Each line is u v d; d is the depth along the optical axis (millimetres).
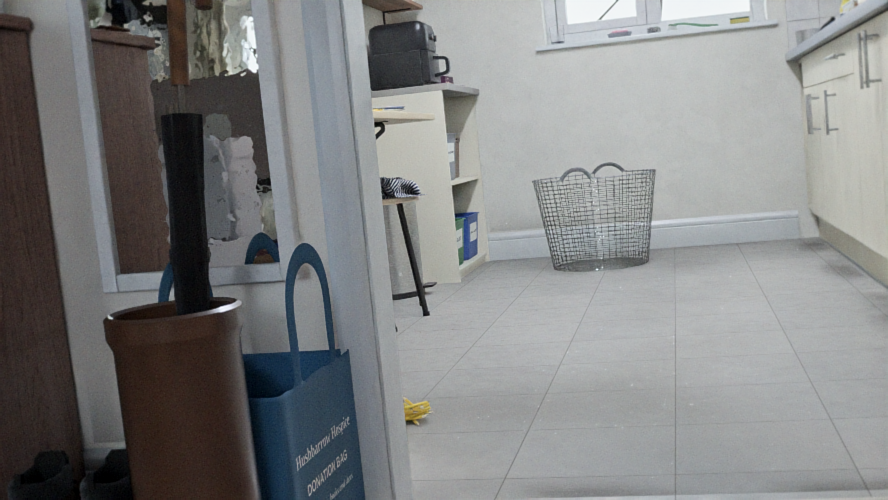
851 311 3031
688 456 1853
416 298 4224
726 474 1737
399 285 4232
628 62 5064
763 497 1612
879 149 2985
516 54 5185
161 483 1196
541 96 5183
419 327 3518
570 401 2330
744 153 4991
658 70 5036
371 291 1633
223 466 1212
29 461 1624
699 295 3597
